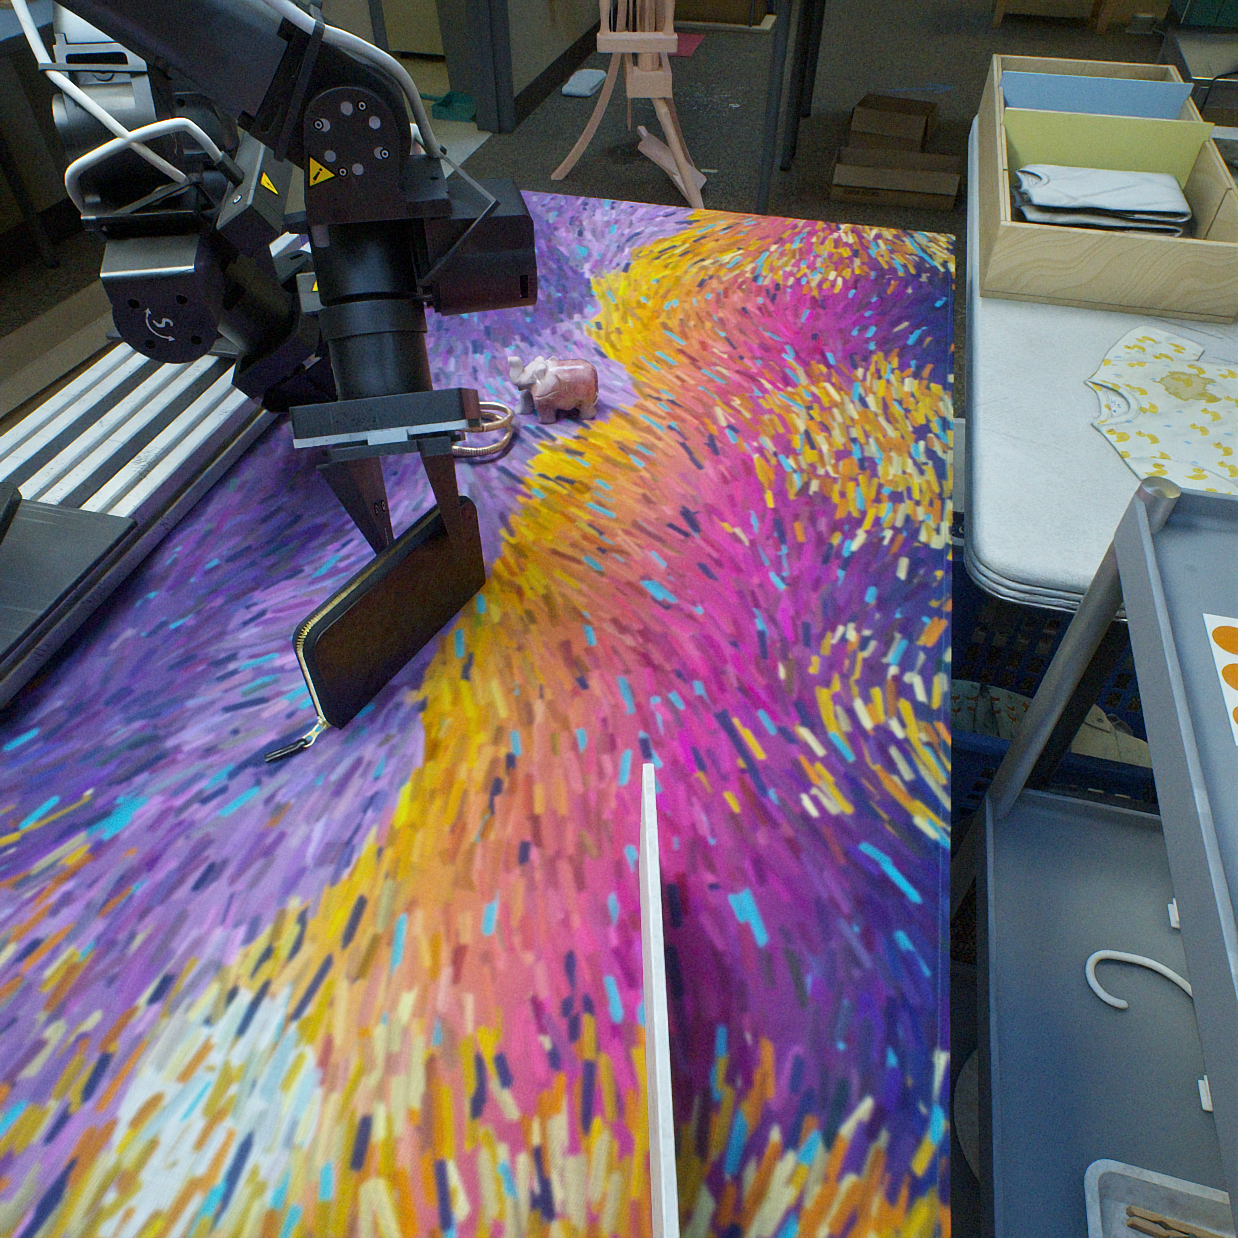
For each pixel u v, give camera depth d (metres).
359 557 0.712
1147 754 1.463
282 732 0.593
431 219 0.510
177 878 0.521
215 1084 0.445
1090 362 1.010
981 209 1.268
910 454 0.812
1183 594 0.592
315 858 0.530
